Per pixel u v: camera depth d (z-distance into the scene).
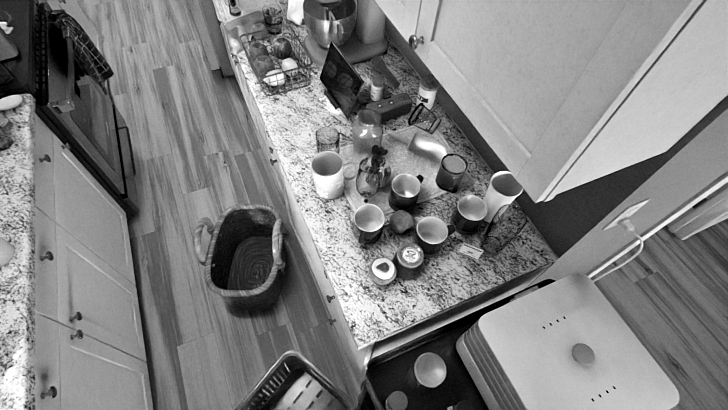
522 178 0.670
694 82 0.531
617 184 0.871
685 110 0.605
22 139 1.284
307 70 1.527
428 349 1.086
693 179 1.000
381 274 1.007
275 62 1.545
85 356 1.250
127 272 1.814
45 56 1.617
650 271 2.133
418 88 1.497
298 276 2.035
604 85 0.473
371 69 1.546
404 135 1.356
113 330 1.498
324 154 1.157
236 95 2.743
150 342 1.828
